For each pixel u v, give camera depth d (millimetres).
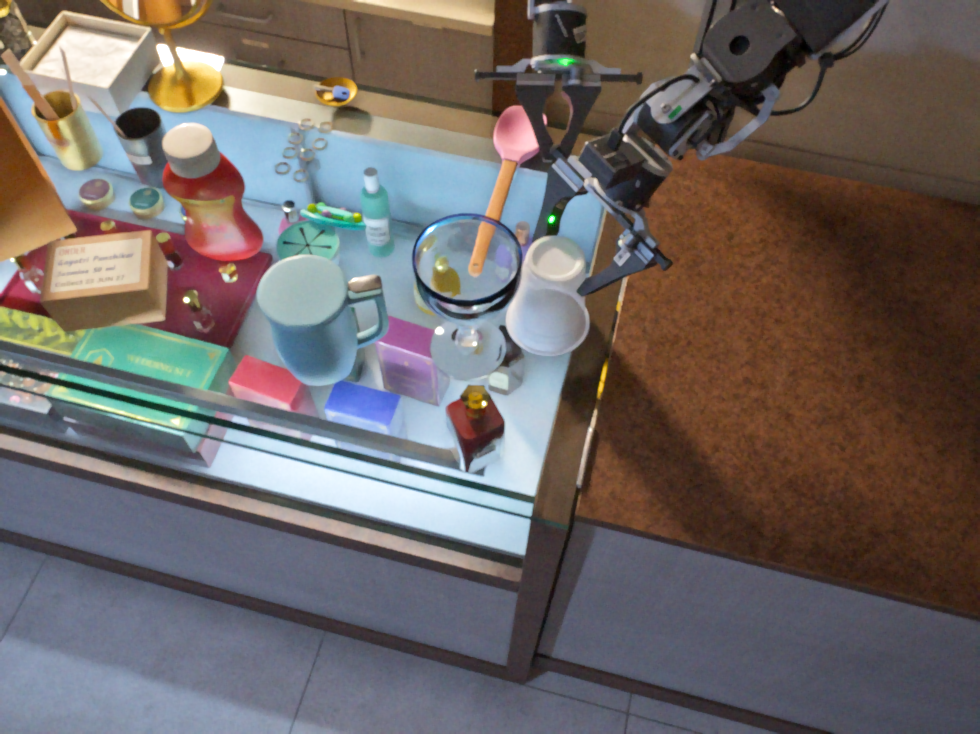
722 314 999
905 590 832
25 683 1592
